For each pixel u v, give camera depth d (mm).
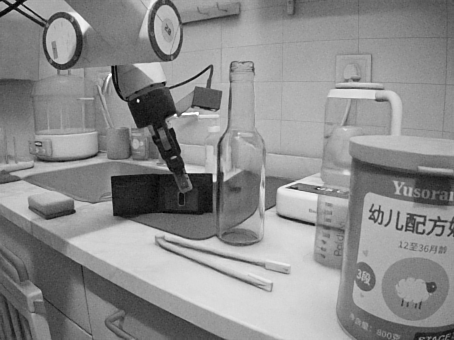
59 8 1284
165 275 399
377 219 252
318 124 859
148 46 403
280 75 900
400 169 234
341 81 799
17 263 497
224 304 341
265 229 551
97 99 1388
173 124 1151
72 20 422
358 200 273
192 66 1069
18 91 1203
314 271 410
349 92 601
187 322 386
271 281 365
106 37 394
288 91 894
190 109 1098
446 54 659
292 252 465
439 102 684
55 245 516
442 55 665
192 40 1054
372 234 257
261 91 941
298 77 871
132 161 1148
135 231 534
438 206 222
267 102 935
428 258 229
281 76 899
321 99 845
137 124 566
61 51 443
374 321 259
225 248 478
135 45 407
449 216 220
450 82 664
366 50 761
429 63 684
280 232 538
